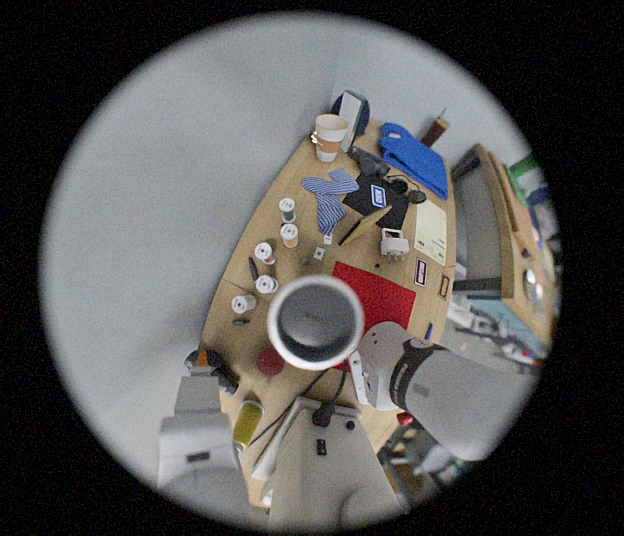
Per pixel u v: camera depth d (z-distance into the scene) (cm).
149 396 13.8
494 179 18.0
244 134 16.7
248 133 17.3
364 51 15.4
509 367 80.2
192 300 23.1
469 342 92.3
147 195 9.1
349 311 12.2
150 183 8.8
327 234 29.1
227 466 5.5
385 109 32.6
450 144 30.0
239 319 27.0
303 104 24.7
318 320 11.9
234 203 24.6
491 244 22.3
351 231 21.5
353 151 29.7
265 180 31.0
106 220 6.1
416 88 19.7
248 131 17.0
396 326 24.1
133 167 6.4
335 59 19.7
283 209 24.7
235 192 23.2
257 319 27.0
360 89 28.9
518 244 14.2
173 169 10.4
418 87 19.1
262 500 11.1
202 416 7.2
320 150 29.1
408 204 30.8
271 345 26.3
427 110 24.5
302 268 28.4
